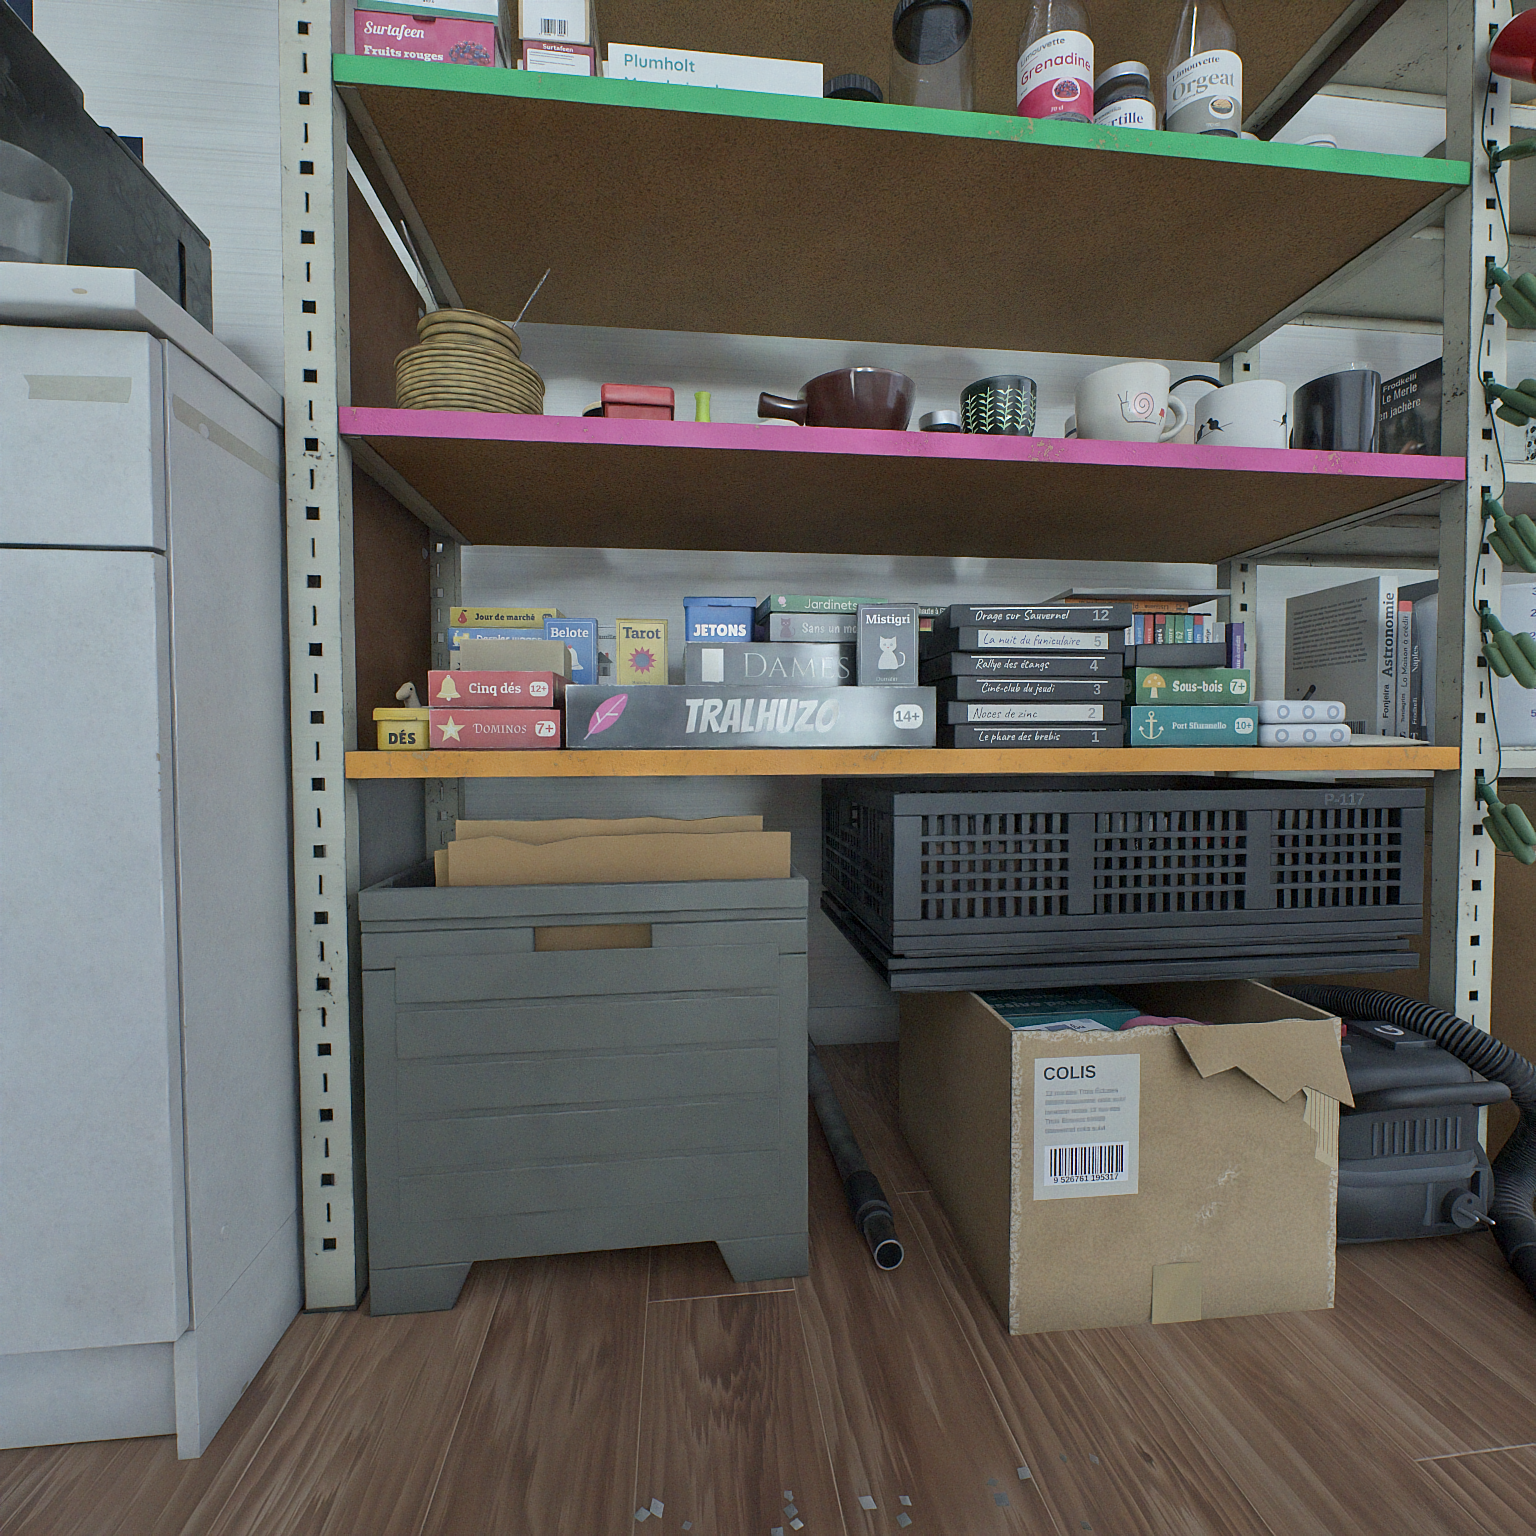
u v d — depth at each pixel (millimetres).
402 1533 520
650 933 761
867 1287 757
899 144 775
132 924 541
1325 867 824
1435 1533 515
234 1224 623
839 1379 647
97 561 532
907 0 809
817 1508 536
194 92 1214
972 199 854
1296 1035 702
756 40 1007
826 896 1119
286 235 694
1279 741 837
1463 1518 525
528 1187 731
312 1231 722
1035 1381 644
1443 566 866
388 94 712
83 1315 545
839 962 1378
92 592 532
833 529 1029
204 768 589
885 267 976
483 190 837
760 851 764
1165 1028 699
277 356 1241
